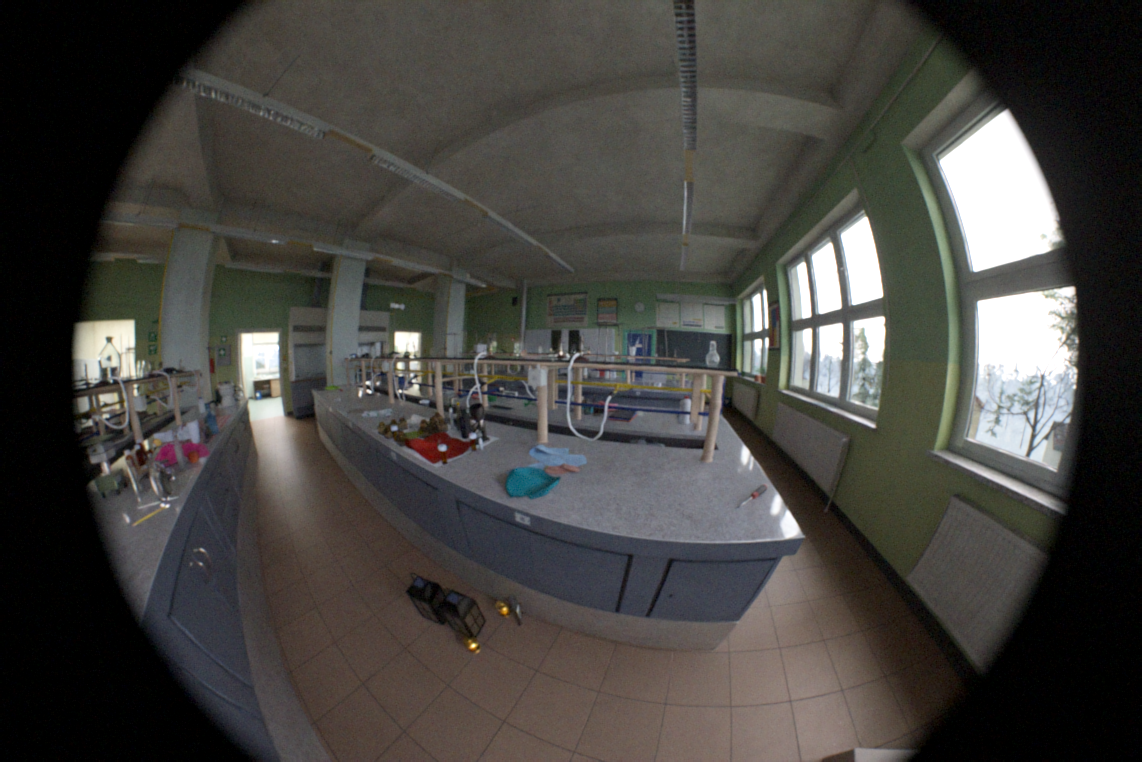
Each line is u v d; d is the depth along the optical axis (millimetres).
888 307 746
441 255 5014
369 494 1473
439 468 956
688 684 387
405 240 3782
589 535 665
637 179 2549
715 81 687
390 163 1121
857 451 1095
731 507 684
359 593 629
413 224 3246
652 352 7094
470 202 2208
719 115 977
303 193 1185
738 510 656
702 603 564
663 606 620
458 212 3242
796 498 1647
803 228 1794
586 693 413
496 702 325
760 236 2931
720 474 948
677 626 602
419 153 1585
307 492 1222
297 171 821
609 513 745
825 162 884
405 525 1224
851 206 921
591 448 1350
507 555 847
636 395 3523
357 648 314
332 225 2186
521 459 1166
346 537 1000
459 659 499
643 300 7049
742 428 4249
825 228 1462
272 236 1092
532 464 1113
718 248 4348
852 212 962
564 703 361
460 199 2084
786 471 2248
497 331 8942
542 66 807
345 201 1830
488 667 497
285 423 2483
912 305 510
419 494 1042
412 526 1173
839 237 1299
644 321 7107
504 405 2339
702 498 780
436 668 409
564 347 7668
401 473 1095
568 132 1512
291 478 1266
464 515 907
